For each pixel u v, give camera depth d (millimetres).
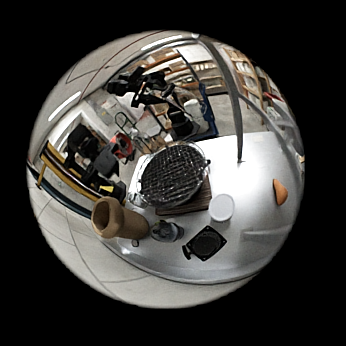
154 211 447
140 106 4778
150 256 316
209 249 216
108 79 2131
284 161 188
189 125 582
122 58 1055
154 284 116
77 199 1813
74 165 376
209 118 1369
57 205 385
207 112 1287
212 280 99
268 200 202
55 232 90
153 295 57
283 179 173
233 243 208
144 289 80
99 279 52
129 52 862
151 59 1685
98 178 243
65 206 594
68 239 136
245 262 117
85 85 1147
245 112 1554
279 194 148
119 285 66
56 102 471
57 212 270
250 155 338
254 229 187
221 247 218
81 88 1099
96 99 2375
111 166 177
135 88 238
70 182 610
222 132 1635
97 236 414
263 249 98
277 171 212
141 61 946
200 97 1594
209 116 1332
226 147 432
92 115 2370
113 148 269
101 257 183
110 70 1438
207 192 358
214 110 2127
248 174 311
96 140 203
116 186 612
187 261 246
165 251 310
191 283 121
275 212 151
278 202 144
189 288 91
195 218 343
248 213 239
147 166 398
